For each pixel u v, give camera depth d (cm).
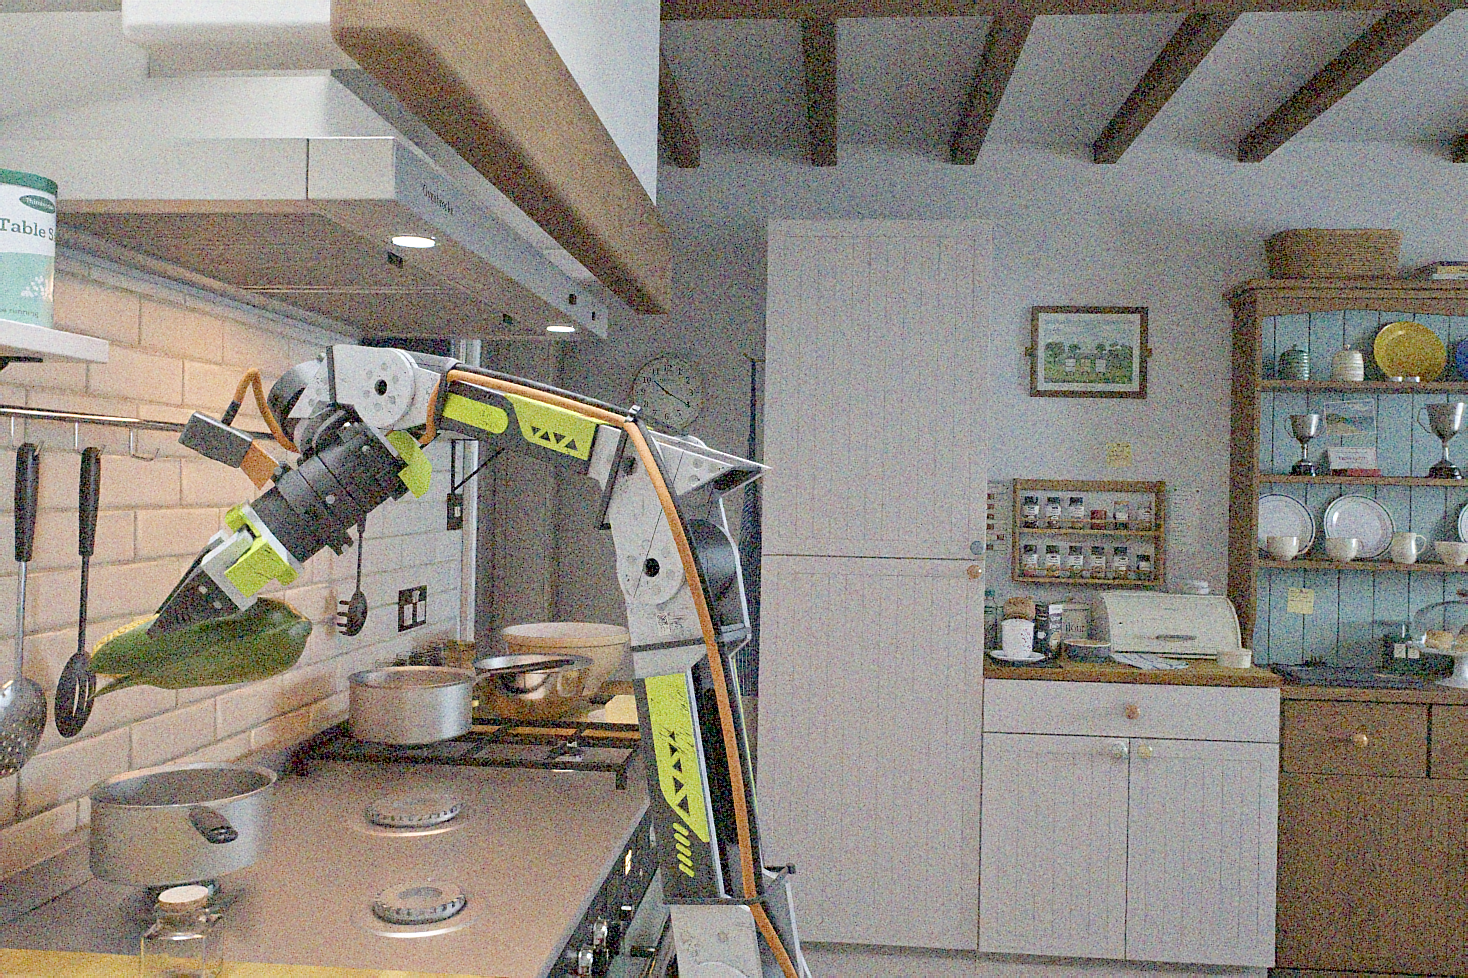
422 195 113.7
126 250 132.6
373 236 122.5
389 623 228.0
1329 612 347.0
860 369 303.5
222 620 78.0
